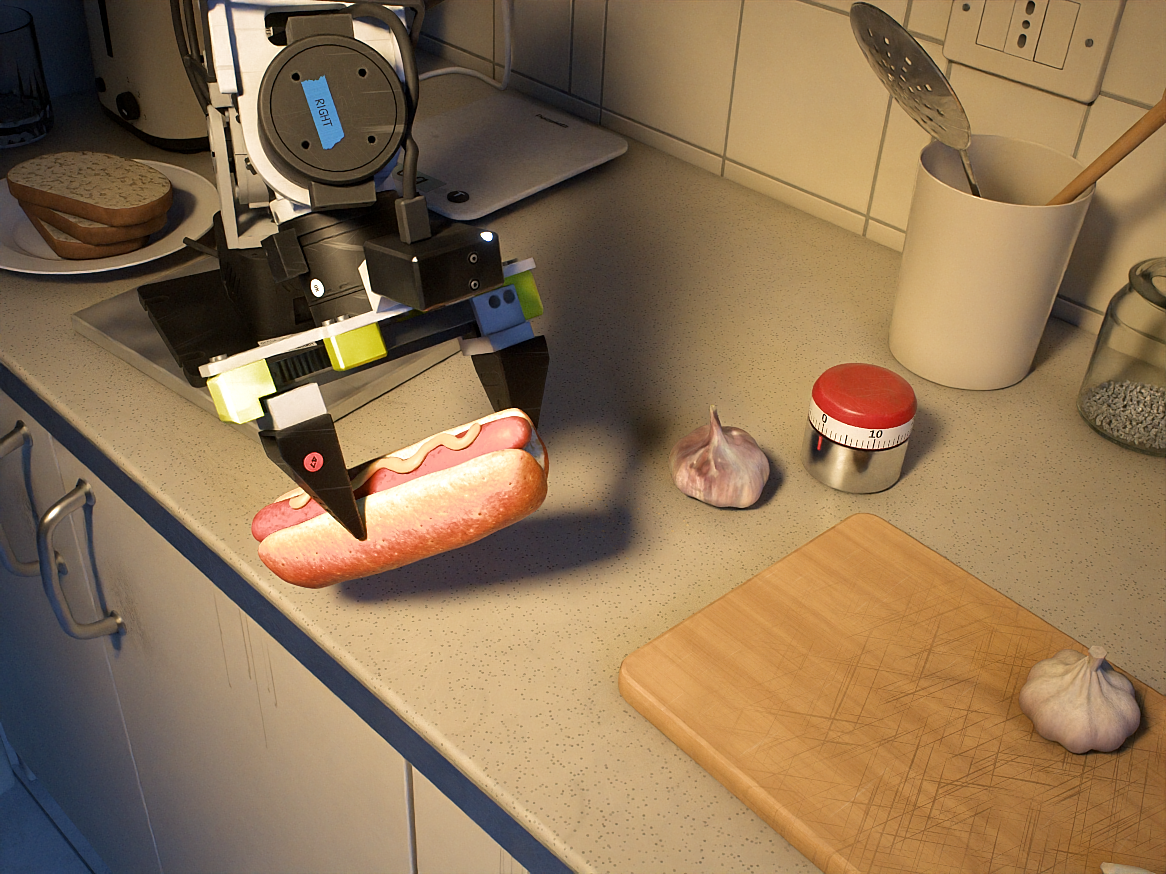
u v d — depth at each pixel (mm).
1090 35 831
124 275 922
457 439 564
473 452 564
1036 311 818
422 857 708
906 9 929
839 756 569
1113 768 571
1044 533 731
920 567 677
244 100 514
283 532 590
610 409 812
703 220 1042
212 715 880
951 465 781
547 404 814
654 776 575
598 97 1189
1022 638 637
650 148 1157
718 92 1084
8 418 943
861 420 720
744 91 1064
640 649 618
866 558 681
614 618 657
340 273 553
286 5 516
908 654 624
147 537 825
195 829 1040
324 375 569
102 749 1162
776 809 546
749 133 1078
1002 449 797
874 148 995
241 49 512
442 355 845
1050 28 848
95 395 798
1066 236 787
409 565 683
